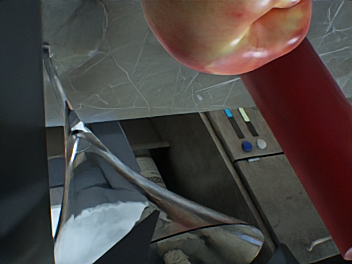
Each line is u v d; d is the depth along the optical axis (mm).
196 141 2066
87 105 433
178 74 448
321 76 433
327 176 404
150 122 2261
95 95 427
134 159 501
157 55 420
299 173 426
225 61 308
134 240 165
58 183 464
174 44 309
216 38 296
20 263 150
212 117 2026
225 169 1960
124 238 165
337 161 403
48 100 410
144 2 313
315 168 410
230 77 479
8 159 115
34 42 102
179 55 313
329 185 402
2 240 132
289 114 427
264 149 2032
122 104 449
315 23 466
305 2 313
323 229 1925
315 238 1890
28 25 97
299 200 1959
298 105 424
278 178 1979
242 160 1982
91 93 424
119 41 392
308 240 1874
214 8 279
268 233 1854
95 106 438
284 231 1858
